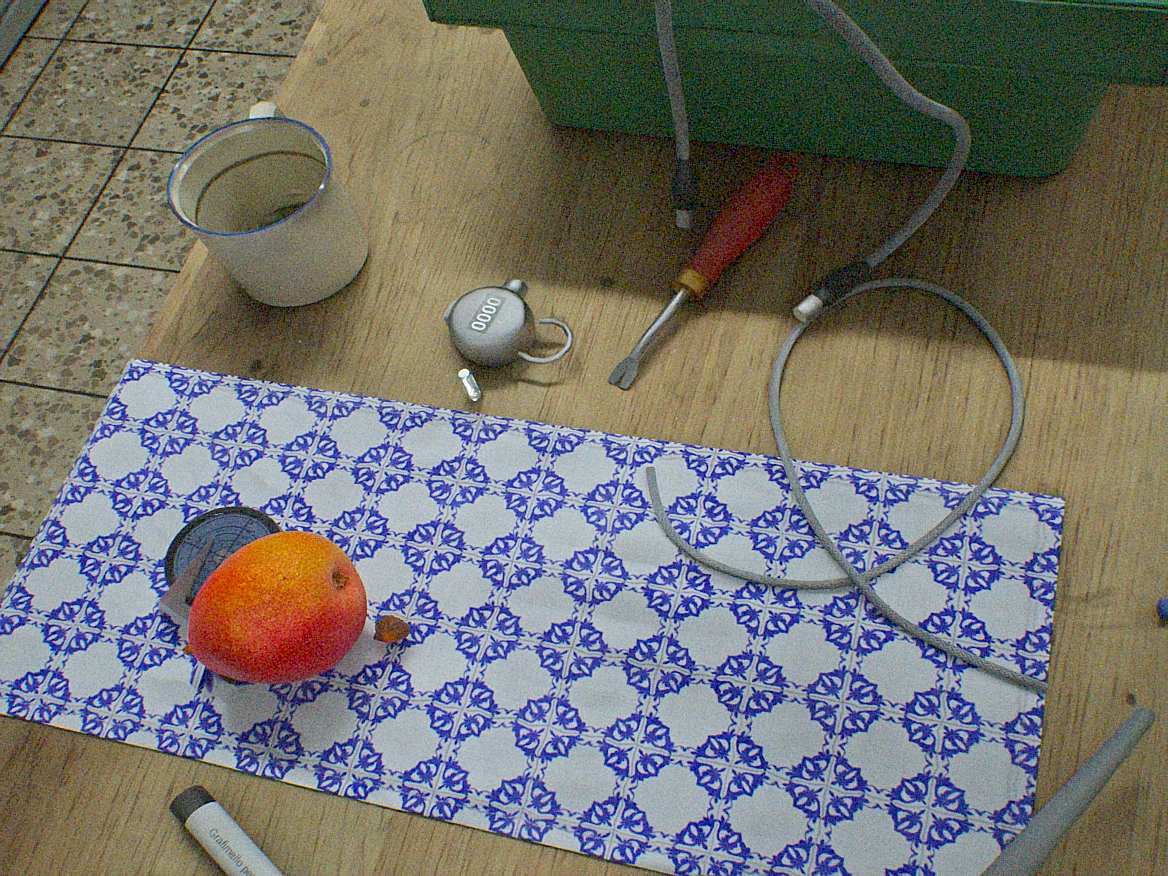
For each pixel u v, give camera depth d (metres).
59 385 1.839
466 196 0.724
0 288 1.957
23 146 2.115
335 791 0.556
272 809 0.557
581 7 0.603
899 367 0.622
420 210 0.724
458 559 0.605
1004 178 0.671
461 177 0.732
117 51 2.202
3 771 0.587
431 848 0.538
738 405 0.626
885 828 0.512
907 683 0.541
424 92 0.773
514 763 0.550
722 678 0.555
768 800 0.525
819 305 0.631
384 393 0.662
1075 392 0.600
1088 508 0.570
